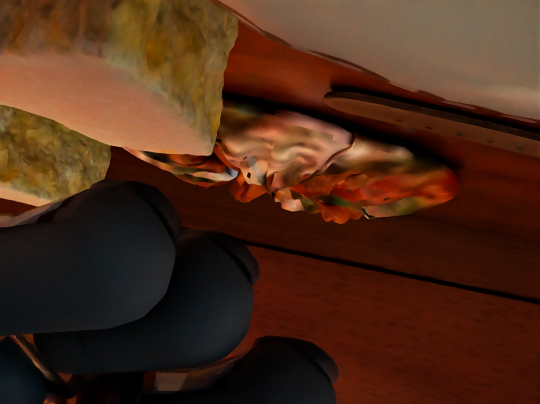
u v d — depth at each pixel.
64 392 0.142
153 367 0.131
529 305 0.431
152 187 0.119
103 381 0.144
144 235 0.114
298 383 0.131
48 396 0.143
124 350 0.130
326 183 0.307
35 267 0.114
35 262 0.114
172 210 0.120
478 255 0.439
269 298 0.459
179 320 0.125
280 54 0.230
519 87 0.086
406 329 0.442
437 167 0.297
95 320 0.116
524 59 0.083
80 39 0.126
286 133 0.280
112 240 0.113
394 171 0.294
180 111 0.149
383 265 0.448
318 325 0.451
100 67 0.128
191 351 0.127
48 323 0.117
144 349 0.128
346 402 0.443
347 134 0.280
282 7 0.087
